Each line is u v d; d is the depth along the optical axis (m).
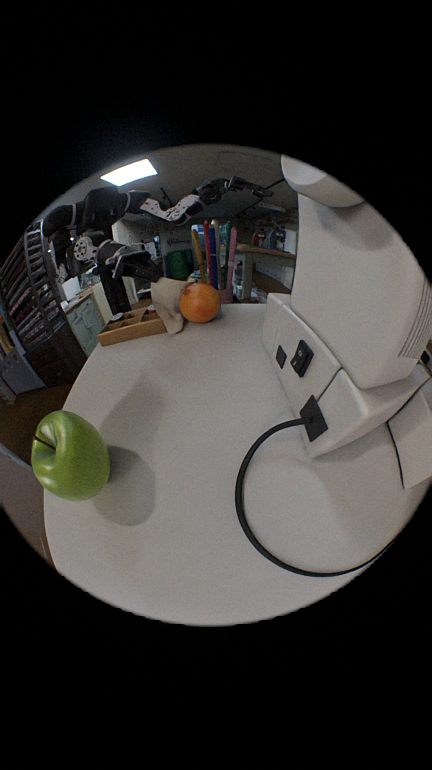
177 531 0.086
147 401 0.175
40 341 0.815
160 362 0.218
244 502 0.102
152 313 0.279
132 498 0.104
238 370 0.199
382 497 0.057
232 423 0.152
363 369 0.055
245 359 0.212
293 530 0.077
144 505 0.101
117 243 0.162
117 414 0.164
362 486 0.081
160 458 0.131
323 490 0.095
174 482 0.117
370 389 0.062
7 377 0.863
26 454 0.648
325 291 0.071
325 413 0.093
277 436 0.139
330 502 0.085
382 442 0.104
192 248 4.848
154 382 0.194
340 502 0.080
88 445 0.082
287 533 0.076
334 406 0.083
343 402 0.073
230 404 0.167
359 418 0.059
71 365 1.129
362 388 0.061
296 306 0.113
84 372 0.221
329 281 0.064
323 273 0.066
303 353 0.109
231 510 0.099
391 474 0.069
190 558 0.068
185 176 0.641
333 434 0.082
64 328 0.977
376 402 0.055
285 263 0.967
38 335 0.815
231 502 0.103
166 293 0.257
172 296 0.268
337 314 0.067
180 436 0.146
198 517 0.096
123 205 0.183
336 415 0.080
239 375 0.193
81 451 0.073
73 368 1.160
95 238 0.138
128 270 0.198
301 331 0.114
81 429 0.084
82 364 1.309
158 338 0.262
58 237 0.106
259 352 0.221
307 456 0.121
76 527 0.066
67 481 0.056
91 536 0.065
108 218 0.191
